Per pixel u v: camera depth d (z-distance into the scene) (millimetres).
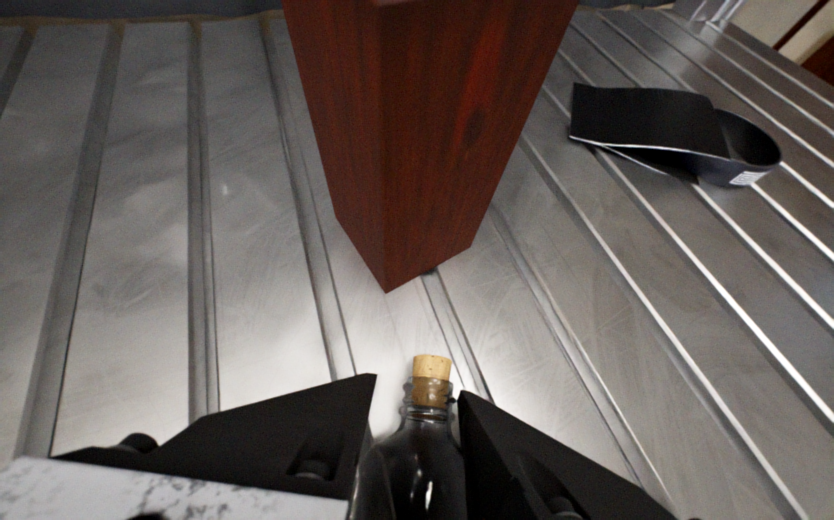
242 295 138
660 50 325
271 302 138
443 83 66
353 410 74
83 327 124
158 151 174
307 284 145
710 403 145
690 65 315
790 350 159
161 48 221
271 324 133
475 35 61
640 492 64
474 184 111
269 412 64
